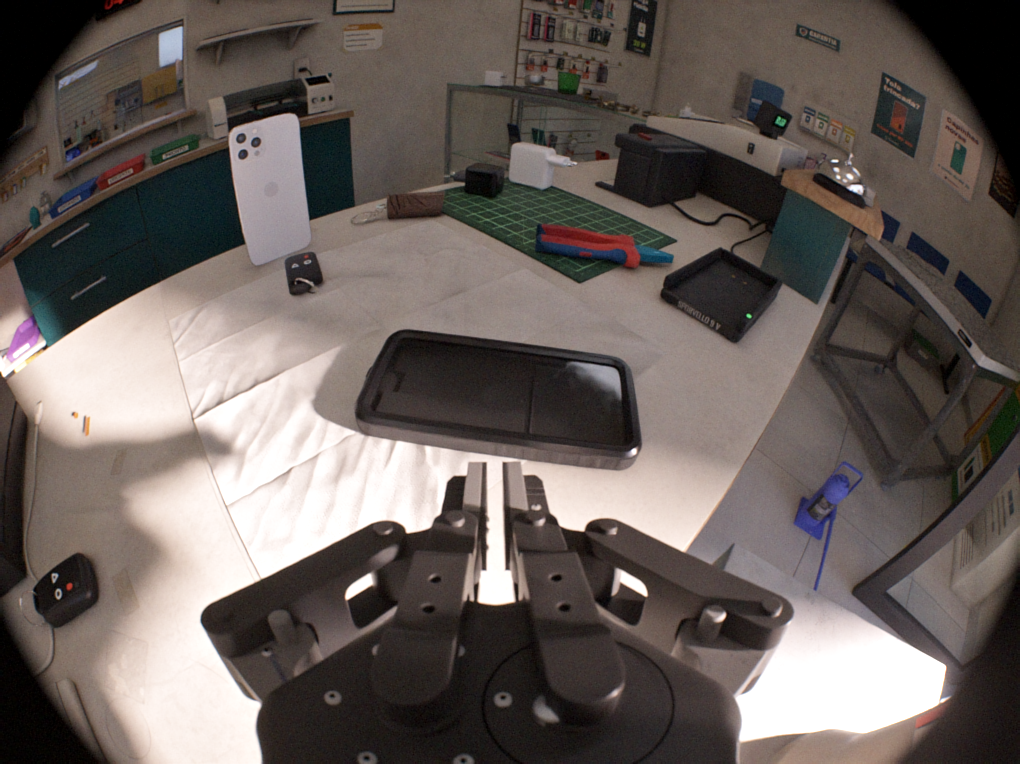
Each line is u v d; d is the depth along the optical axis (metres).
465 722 0.052
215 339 0.316
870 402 1.698
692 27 2.512
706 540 1.153
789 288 0.481
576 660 0.056
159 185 1.009
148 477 0.213
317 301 0.361
